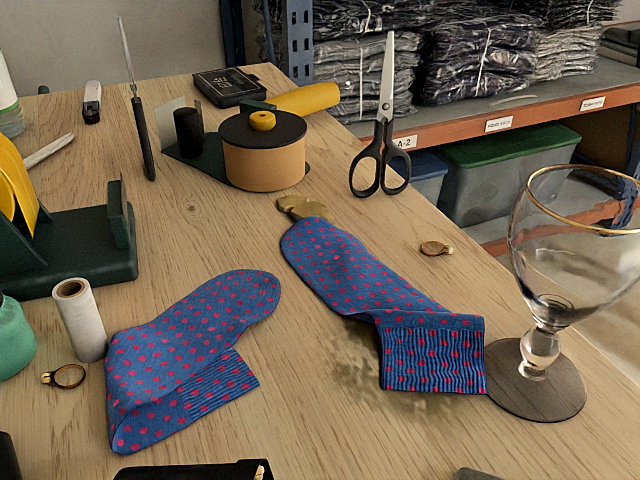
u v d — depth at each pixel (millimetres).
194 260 453
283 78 810
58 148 615
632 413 329
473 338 352
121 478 244
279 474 298
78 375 354
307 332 385
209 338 373
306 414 329
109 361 345
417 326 360
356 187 549
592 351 370
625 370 1368
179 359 358
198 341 371
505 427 321
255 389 345
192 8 1394
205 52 1468
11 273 408
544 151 1609
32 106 725
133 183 557
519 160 1587
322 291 416
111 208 423
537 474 297
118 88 779
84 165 590
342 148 621
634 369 1371
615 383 347
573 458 305
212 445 312
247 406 334
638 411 330
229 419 327
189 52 1451
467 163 1506
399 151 506
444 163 1504
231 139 518
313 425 323
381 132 490
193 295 414
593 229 245
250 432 319
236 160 526
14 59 1294
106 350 368
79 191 545
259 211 514
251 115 534
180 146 593
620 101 1478
